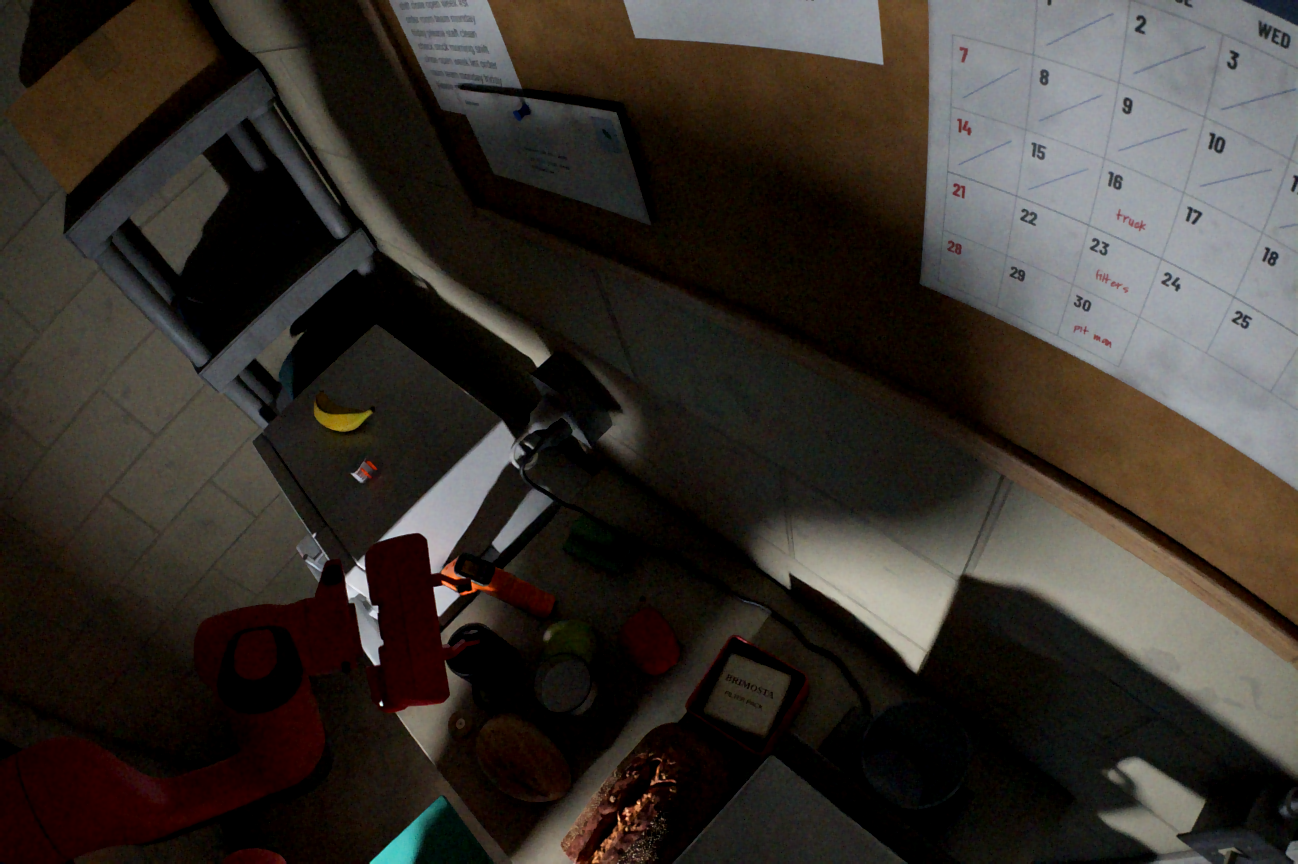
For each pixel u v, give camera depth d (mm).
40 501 1178
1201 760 399
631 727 854
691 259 437
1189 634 331
